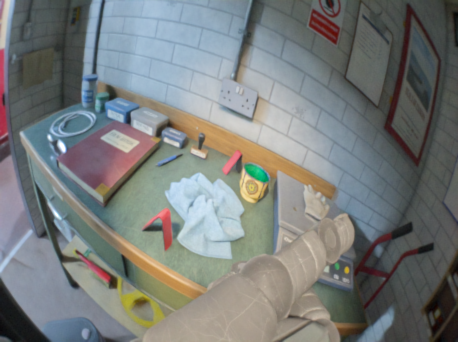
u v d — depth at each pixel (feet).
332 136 2.142
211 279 1.073
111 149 1.557
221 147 2.497
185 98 2.428
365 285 2.743
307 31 1.780
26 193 2.202
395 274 1.936
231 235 1.333
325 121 2.105
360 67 1.636
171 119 2.512
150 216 1.285
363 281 2.861
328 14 1.605
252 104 2.160
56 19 1.925
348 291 1.211
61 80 2.749
